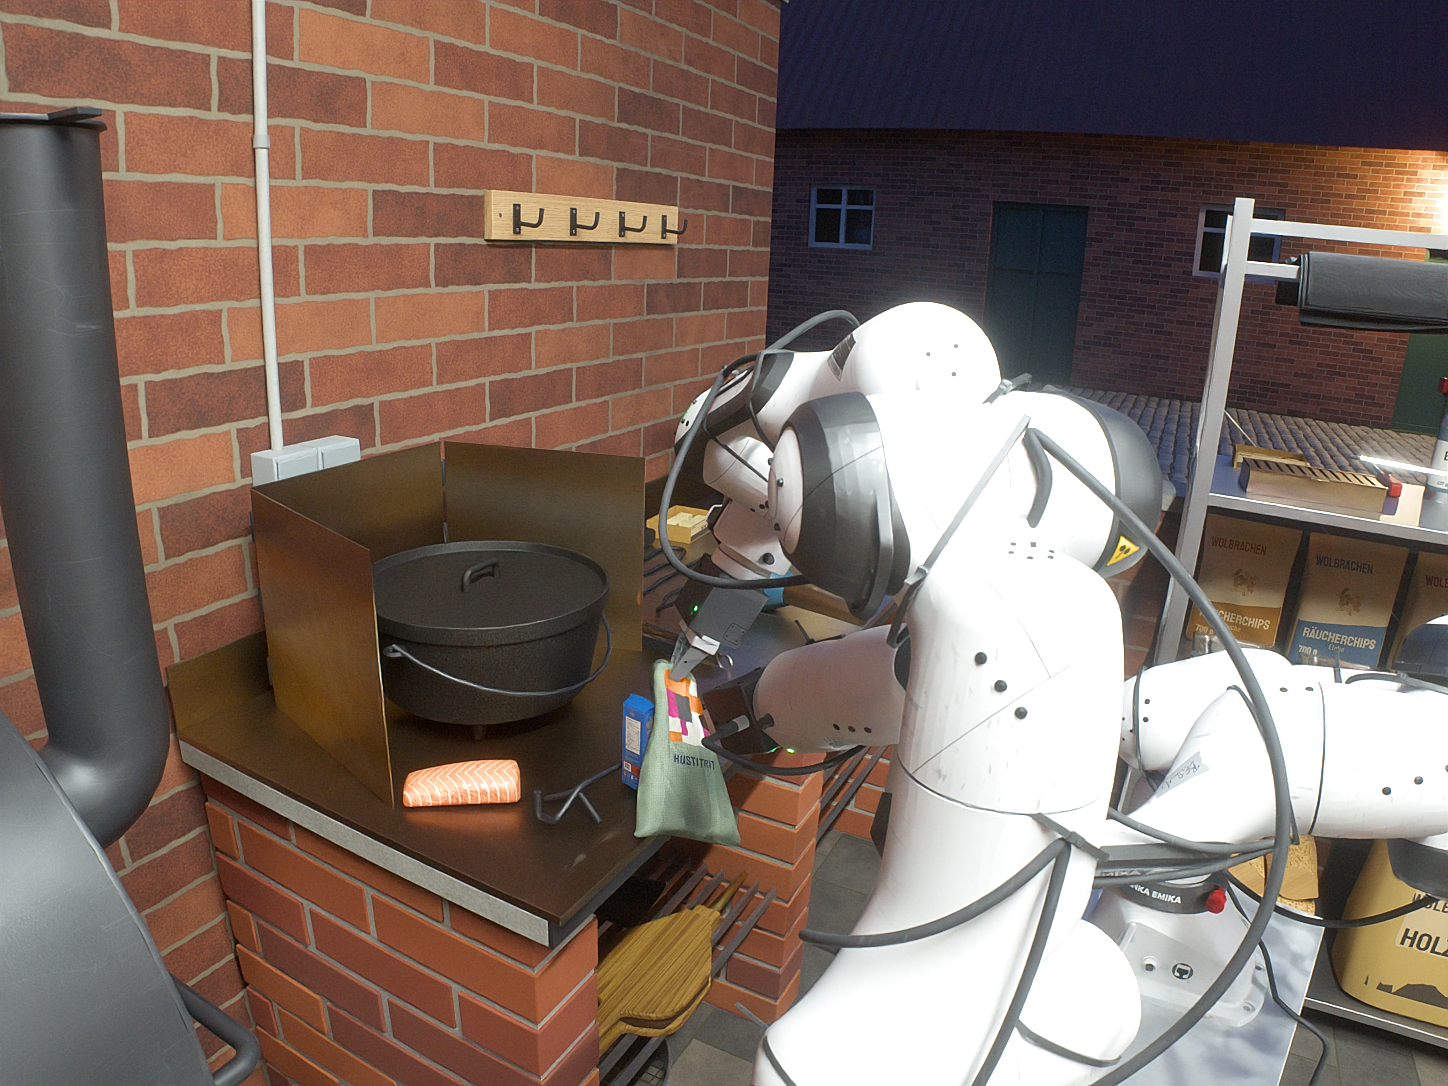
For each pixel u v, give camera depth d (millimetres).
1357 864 1946
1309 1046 1658
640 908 1575
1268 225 1725
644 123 1818
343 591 965
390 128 1269
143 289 999
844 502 452
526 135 1524
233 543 1179
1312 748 558
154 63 946
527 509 1400
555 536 1402
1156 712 865
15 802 477
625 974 1365
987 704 409
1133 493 468
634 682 1321
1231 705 603
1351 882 1961
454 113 1370
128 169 951
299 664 1104
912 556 450
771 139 2319
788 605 1569
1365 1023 1590
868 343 552
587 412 1840
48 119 495
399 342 1374
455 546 1330
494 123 1451
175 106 981
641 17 1735
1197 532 1551
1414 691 602
